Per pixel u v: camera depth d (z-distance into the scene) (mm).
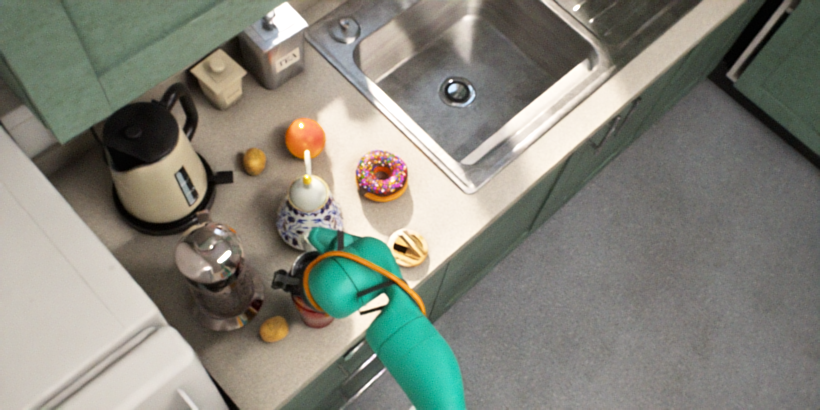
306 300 1081
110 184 1472
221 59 1516
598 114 1650
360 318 1411
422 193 1530
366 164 1493
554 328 2400
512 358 2347
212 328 1372
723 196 2660
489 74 1873
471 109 1826
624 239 2553
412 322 865
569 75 1732
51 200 874
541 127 1618
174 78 1522
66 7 793
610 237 2551
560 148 1605
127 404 797
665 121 2766
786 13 2534
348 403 1892
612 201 2609
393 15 1702
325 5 1698
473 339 2359
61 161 1458
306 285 966
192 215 1446
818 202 2688
